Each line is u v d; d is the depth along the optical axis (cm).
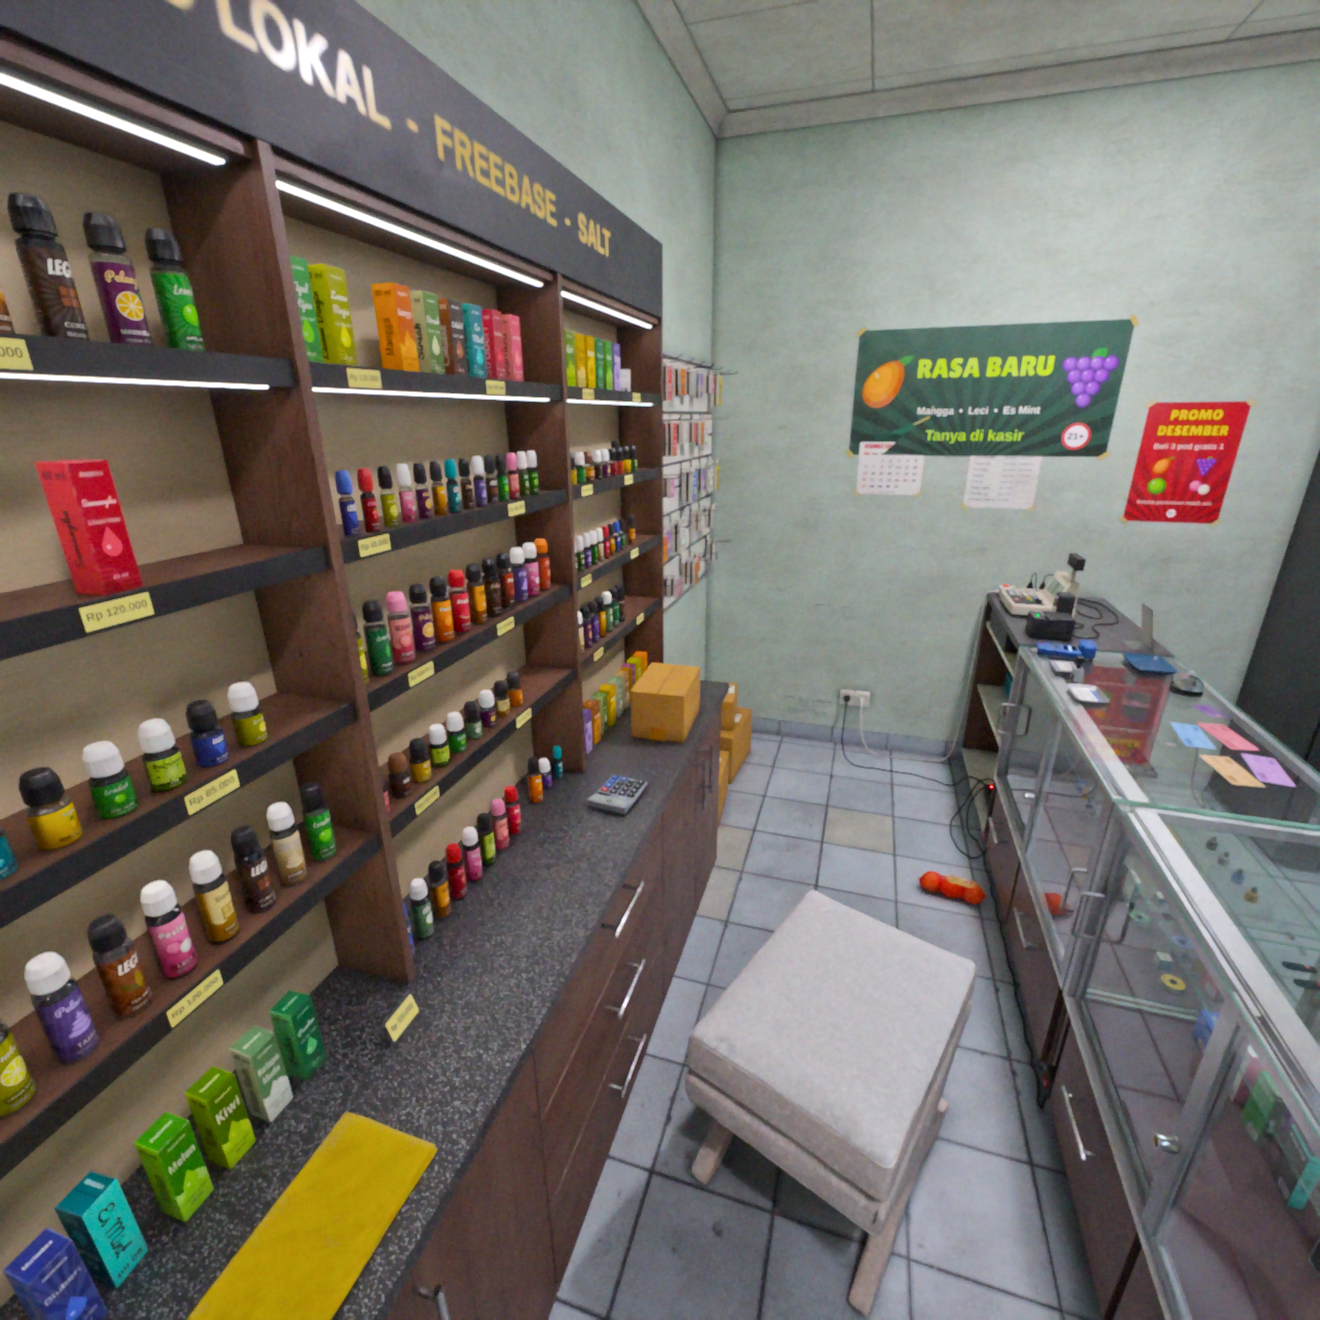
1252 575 289.4
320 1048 97.0
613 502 217.4
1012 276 279.9
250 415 82.1
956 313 290.3
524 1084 106.8
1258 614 293.5
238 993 96.1
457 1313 92.7
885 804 315.8
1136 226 262.6
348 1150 85.3
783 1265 144.8
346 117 80.8
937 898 254.2
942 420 305.6
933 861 275.3
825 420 320.9
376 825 100.3
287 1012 91.4
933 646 341.1
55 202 65.9
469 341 115.4
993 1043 195.5
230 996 94.8
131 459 75.0
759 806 315.0
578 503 191.3
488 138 108.6
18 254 55.9
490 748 129.9
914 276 290.4
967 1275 142.9
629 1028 163.8
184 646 83.2
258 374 73.6
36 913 70.5
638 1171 163.0
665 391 246.3
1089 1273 143.0
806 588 351.2
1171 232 260.0
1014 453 301.2
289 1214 78.7
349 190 83.6
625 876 139.6
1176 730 177.9
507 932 122.2
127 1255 73.3
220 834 90.7
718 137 294.6
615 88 190.6
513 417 148.9
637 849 146.1
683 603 322.3
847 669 359.1
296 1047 92.9
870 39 231.4
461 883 129.4
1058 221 269.3
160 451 78.0
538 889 133.2
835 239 294.8
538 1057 111.1
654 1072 187.6
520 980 111.7
